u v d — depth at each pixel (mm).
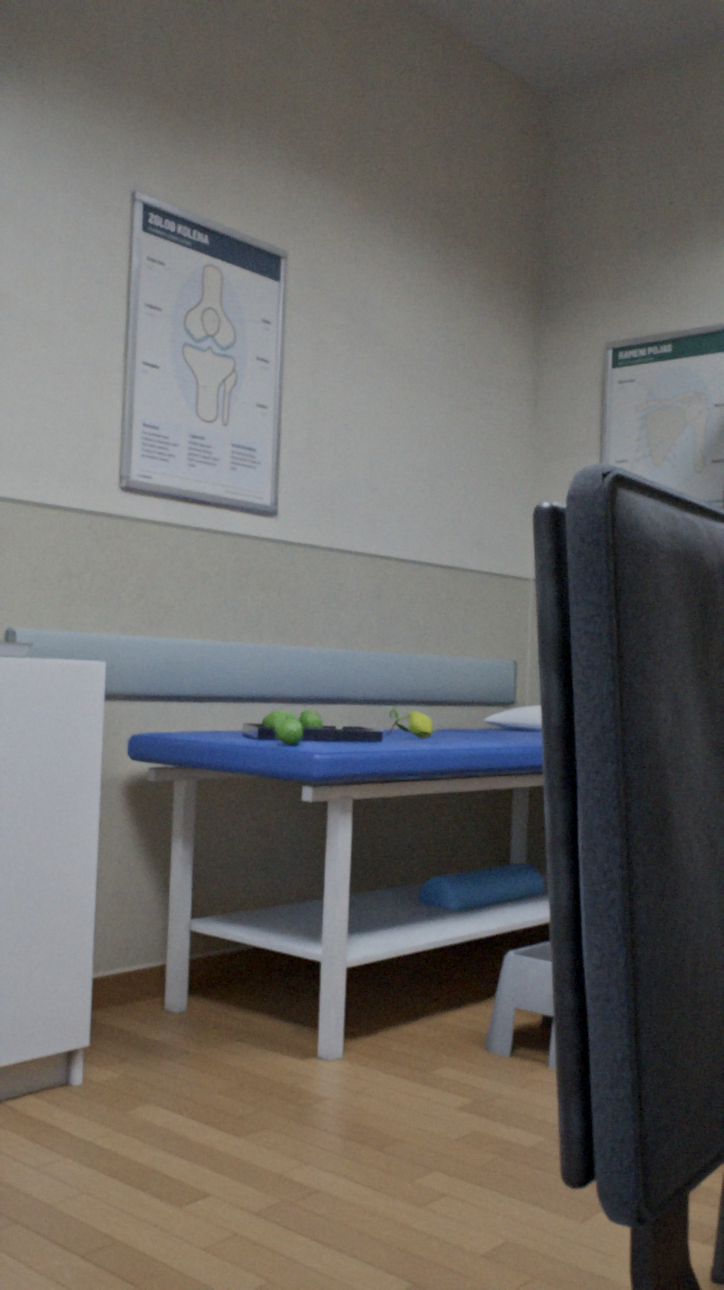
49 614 3018
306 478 3685
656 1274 867
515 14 4072
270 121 3553
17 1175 2099
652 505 760
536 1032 3085
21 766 2426
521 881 3739
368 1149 2276
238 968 3497
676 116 4286
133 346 3177
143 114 3211
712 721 823
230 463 3448
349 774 2743
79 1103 2456
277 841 3615
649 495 768
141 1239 1881
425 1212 2015
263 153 3534
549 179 4611
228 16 3426
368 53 3865
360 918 3310
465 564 4282
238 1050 2842
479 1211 2028
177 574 3318
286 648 3605
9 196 2918
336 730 2959
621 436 4364
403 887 3831
